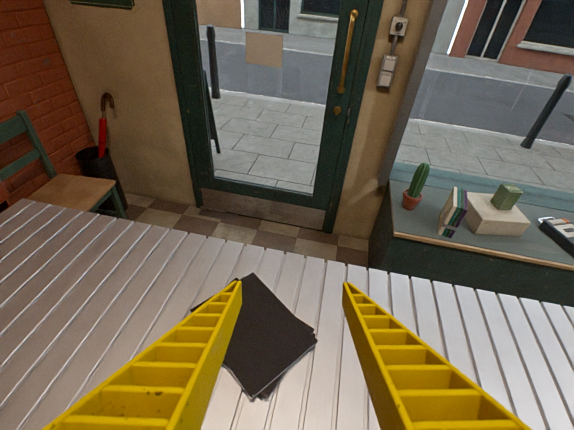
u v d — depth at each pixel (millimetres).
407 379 95
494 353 648
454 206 1349
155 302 671
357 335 129
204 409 97
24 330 594
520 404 559
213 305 140
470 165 3246
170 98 1793
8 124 1436
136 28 1569
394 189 1750
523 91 5994
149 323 631
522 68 7951
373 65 1458
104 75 1781
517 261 1422
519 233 1485
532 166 3362
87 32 1633
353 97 1564
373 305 140
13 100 1532
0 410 492
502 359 628
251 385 529
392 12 1306
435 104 4791
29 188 1717
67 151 1925
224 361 565
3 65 1451
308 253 2049
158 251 788
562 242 1456
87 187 1690
